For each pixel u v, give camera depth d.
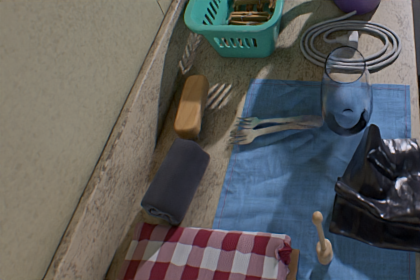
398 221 0.465
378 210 0.470
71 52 0.415
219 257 0.448
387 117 0.584
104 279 0.452
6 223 0.344
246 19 0.680
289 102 0.600
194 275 0.437
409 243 0.465
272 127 0.565
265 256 0.447
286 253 0.448
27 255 0.366
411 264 0.464
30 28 0.365
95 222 0.435
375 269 0.460
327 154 0.548
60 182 0.404
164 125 0.576
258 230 0.486
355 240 0.480
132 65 0.523
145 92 0.527
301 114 0.587
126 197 0.490
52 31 0.390
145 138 0.529
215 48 0.632
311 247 0.475
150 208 0.472
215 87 0.618
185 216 0.497
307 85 0.619
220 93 0.611
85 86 0.437
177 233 0.467
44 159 0.383
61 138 0.404
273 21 0.582
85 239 0.420
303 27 0.696
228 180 0.525
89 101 0.444
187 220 0.494
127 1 0.509
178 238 0.463
